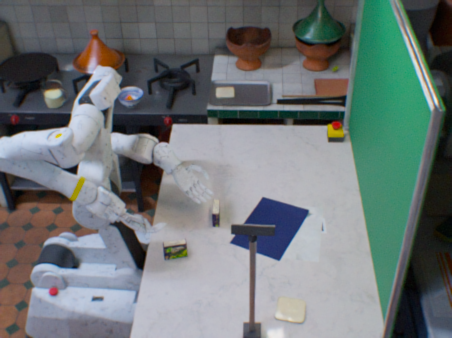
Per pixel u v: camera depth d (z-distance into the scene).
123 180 3.608
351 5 3.398
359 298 2.147
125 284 2.674
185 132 2.942
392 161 1.960
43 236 3.484
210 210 2.514
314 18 3.191
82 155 2.058
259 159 2.767
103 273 2.669
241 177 2.673
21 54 3.489
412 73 1.721
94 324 2.618
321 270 2.251
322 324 2.066
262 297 2.161
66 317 2.641
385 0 2.105
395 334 2.343
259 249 2.338
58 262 2.711
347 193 2.575
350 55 3.466
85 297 2.653
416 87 1.675
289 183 2.634
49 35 3.618
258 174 2.686
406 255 1.732
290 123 3.155
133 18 3.520
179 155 2.804
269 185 2.627
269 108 3.084
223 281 2.221
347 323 2.067
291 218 2.465
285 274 2.240
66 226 3.542
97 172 2.321
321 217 2.466
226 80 3.272
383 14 2.135
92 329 2.636
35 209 3.661
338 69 3.366
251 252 1.800
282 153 2.798
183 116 3.165
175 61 3.579
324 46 3.201
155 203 3.677
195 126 2.979
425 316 1.918
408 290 2.275
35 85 3.366
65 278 2.685
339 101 3.119
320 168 2.708
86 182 2.185
